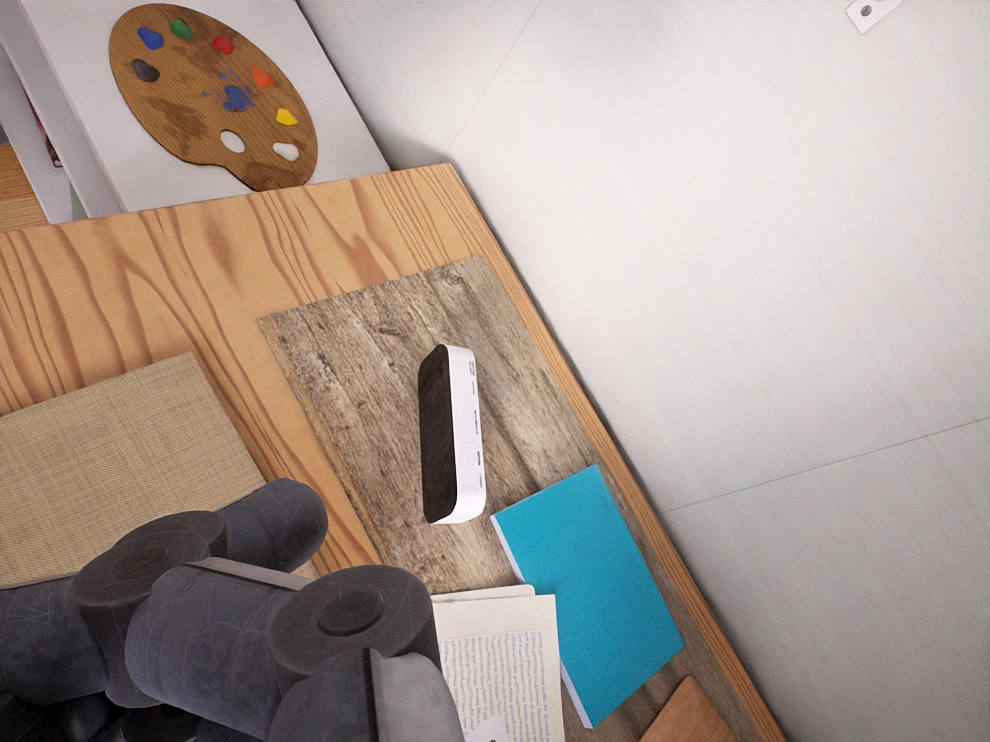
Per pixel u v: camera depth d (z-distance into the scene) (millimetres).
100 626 75
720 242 570
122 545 86
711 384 627
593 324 718
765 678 705
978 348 451
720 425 636
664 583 685
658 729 603
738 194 543
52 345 485
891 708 600
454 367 572
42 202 1157
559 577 610
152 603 74
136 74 741
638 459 737
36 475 433
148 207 690
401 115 850
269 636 65
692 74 538
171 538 87
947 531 508
